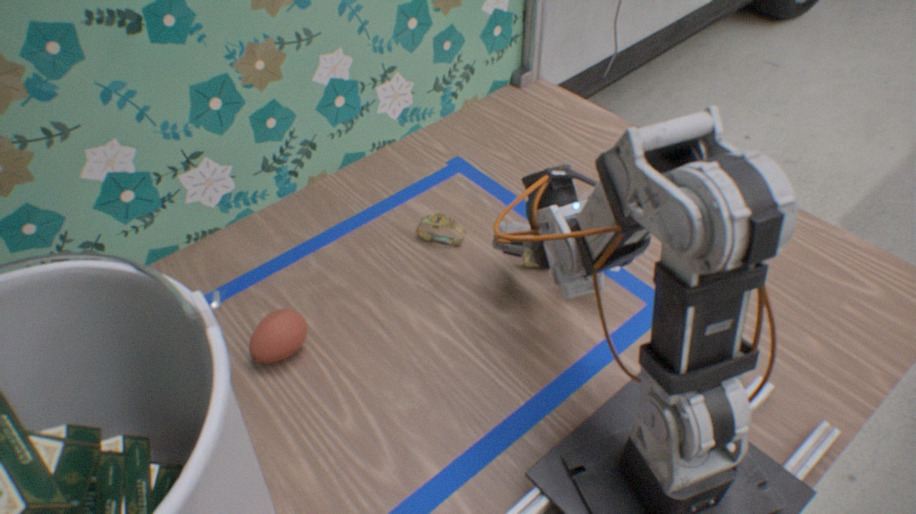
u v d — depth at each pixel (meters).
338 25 0.926
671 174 0.448
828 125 2.368
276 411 0.752
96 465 0.516
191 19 0.784
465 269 0.903
